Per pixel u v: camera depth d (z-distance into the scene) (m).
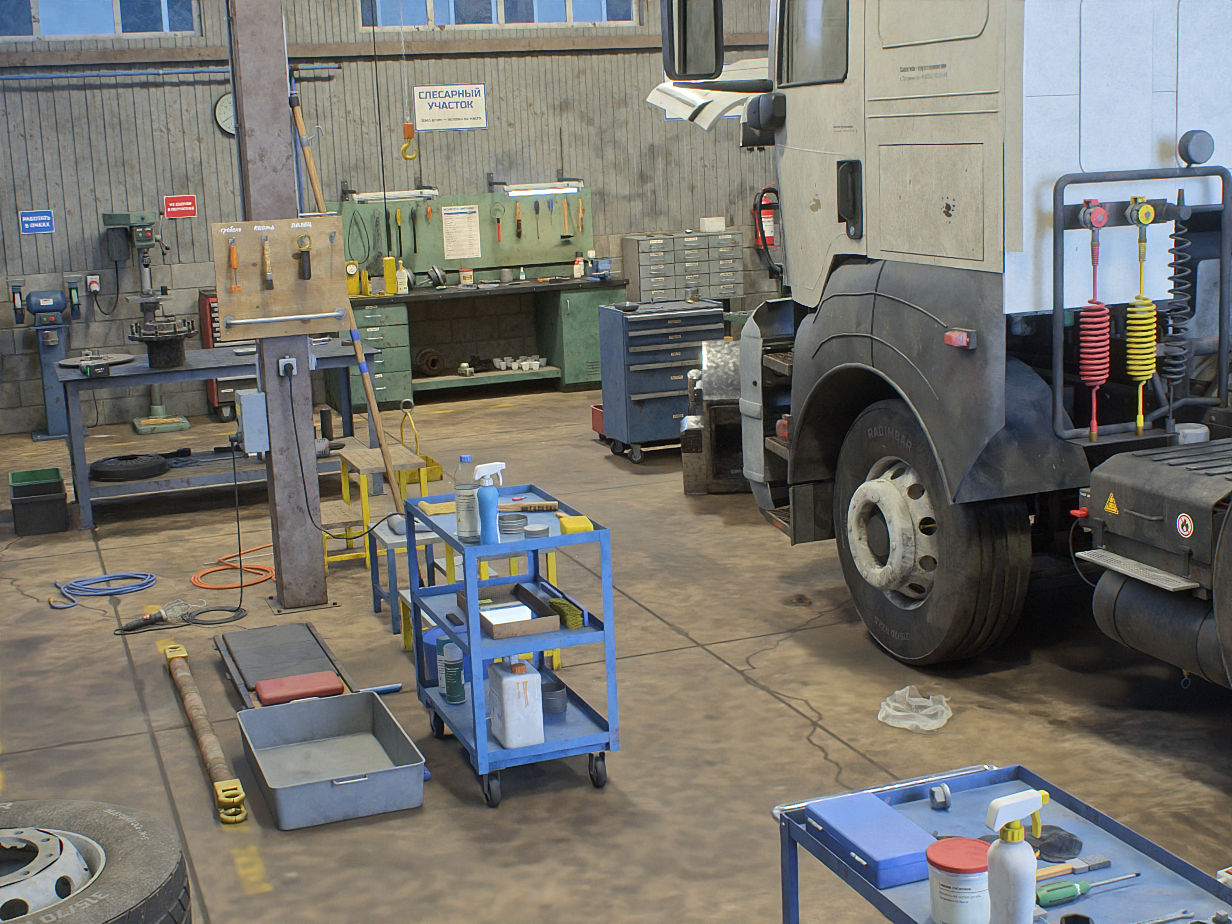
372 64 13.113
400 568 8.143
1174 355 5.333
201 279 12.921
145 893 4.013
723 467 9.479
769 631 6.867
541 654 5.951
